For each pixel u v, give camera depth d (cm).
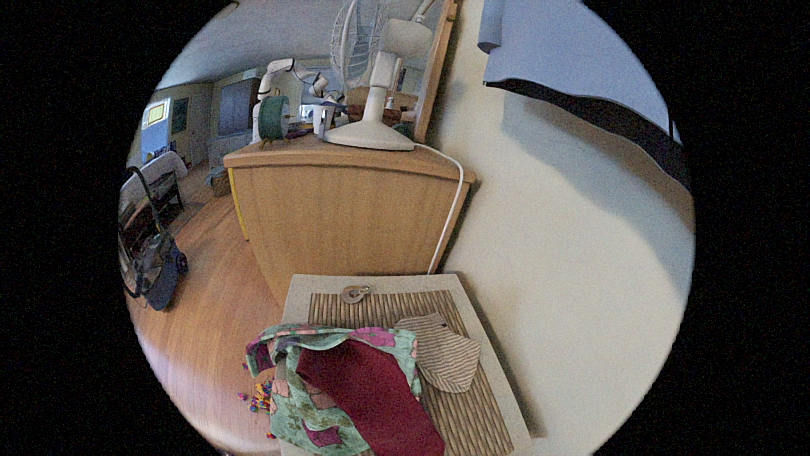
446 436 11.3
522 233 25.8
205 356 30.2
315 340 15.7
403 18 108.0
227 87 160.6
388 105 79.9
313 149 24.4
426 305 29.1
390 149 30.9
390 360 16.6
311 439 7.0
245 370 39.4
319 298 25.4
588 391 7.1
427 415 12.8
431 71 41.8
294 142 28.8
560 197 18.6
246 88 191.7
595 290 12.4
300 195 28.4
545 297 20.0
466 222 41.9
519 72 9.6
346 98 126.5
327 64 264.9
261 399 30.4
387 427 10.6
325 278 29.2
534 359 18.7
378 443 9.3
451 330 25.6
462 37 34.4
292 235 32.6
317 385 11.2
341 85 308.4
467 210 41.6
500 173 30.7
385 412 12.0
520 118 23.8
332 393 11.6
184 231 77.7
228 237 98.2
